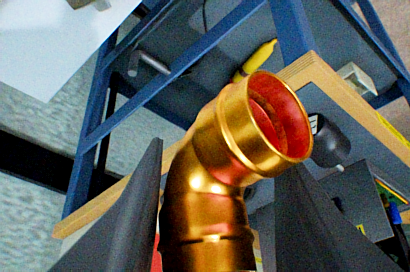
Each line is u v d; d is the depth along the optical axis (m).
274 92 0.099
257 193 0.443
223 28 0.427
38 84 0.407
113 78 0.742
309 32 0.345
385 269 0.069
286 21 0.351
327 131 0.315
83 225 0.502
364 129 0.354
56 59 0.381
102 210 0.471
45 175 0.657
